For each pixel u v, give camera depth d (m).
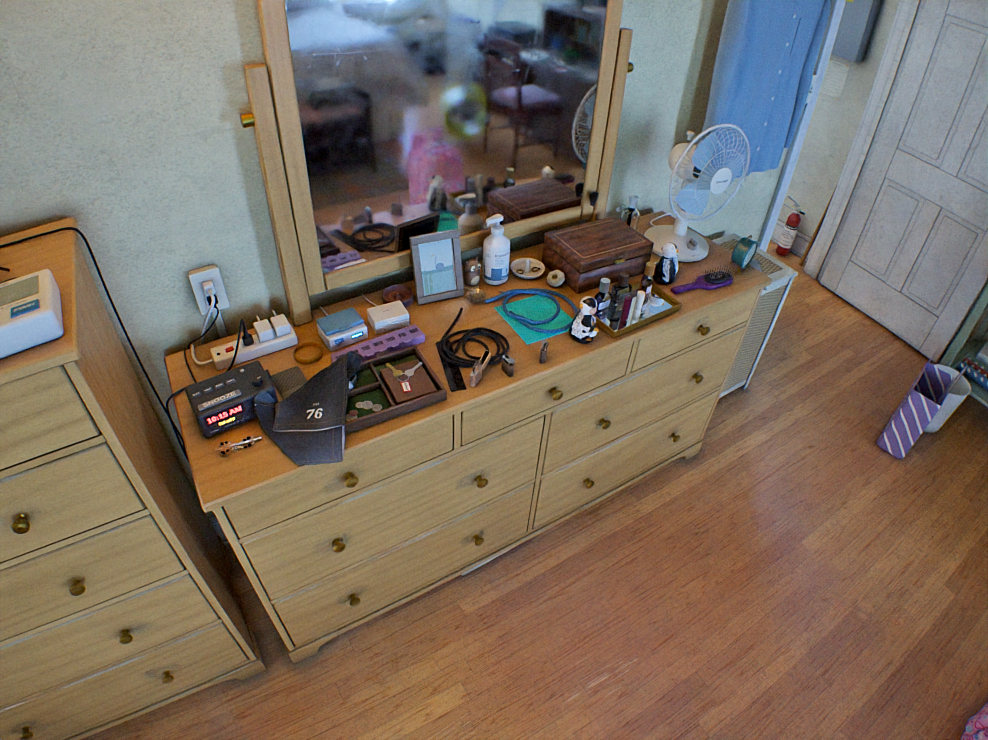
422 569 1.636
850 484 2.121
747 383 2.497
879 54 2.588
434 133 1.337
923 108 2.354
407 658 1.617
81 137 1.007
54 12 0.858
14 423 0.774
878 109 2.576
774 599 1.766
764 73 1.702
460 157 1.414
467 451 1.395
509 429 1.436
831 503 2.053
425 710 1.507
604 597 1.778
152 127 1.071
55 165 1.009
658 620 1.719
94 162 1.048
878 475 2.153
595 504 2.046
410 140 1.316
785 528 1.972
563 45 1.364
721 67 1.629
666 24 1.566
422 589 1.707
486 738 1.455
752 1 1.509
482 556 1.789
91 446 0.873
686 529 1.971
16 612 0.973
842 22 2.613
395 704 1.516
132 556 1.055
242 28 1.050
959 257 2.428
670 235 1.768
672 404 1.849
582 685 1.569
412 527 1.472
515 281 1.621
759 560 1.876
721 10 1.633
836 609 1.730
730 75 1.633
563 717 1.500
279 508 1.167
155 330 1.332
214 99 1.104
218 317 1.391
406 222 1.447
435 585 1.729
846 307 3.045
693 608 1.748
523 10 1.255
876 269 2.852
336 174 1.272
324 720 1.471
